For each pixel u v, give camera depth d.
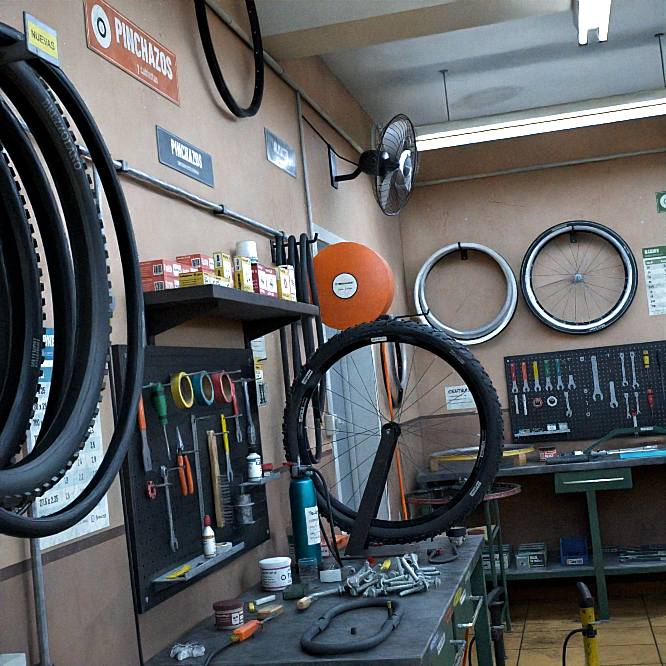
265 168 3.672
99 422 2.177
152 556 2.330
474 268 6.528
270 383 3.441
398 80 5.288
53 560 1.938
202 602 2.640
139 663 2.246
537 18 4.552
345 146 5.159
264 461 3.282
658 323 6.260
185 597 2.535
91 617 2.058
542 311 6.223
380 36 3.808
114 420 2.220
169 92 2.801
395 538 3.275
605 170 6.360
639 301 6.289
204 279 2.361
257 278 2.824
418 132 5.165
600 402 6.307
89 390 1.565
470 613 2.952
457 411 6.526
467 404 6.510
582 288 6.370
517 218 6.475
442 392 6.551
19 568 1.821
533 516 6.397
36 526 1.265
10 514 1.214
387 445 3.259
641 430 6.170
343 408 5.173
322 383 3.647
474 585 3.435
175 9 2.933
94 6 2.384
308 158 4.341
